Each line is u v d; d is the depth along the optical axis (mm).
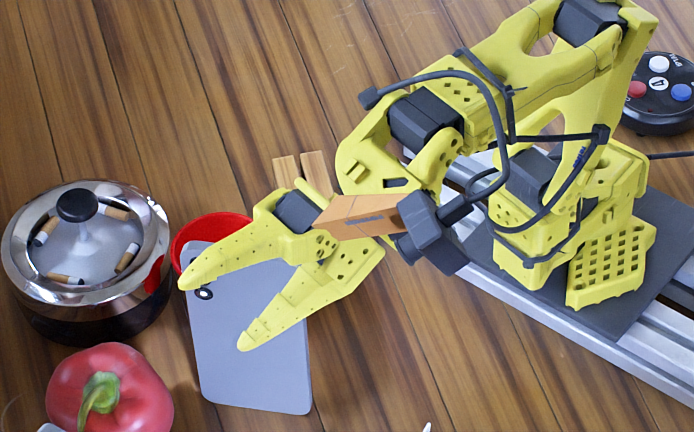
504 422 1180
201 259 935
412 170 957
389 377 1208
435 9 1463
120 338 1227
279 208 964
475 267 1250
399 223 926
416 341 1229
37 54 1440
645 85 1358
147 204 1239
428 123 964
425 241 883
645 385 1197
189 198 1327
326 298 991
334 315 1246
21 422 1192
